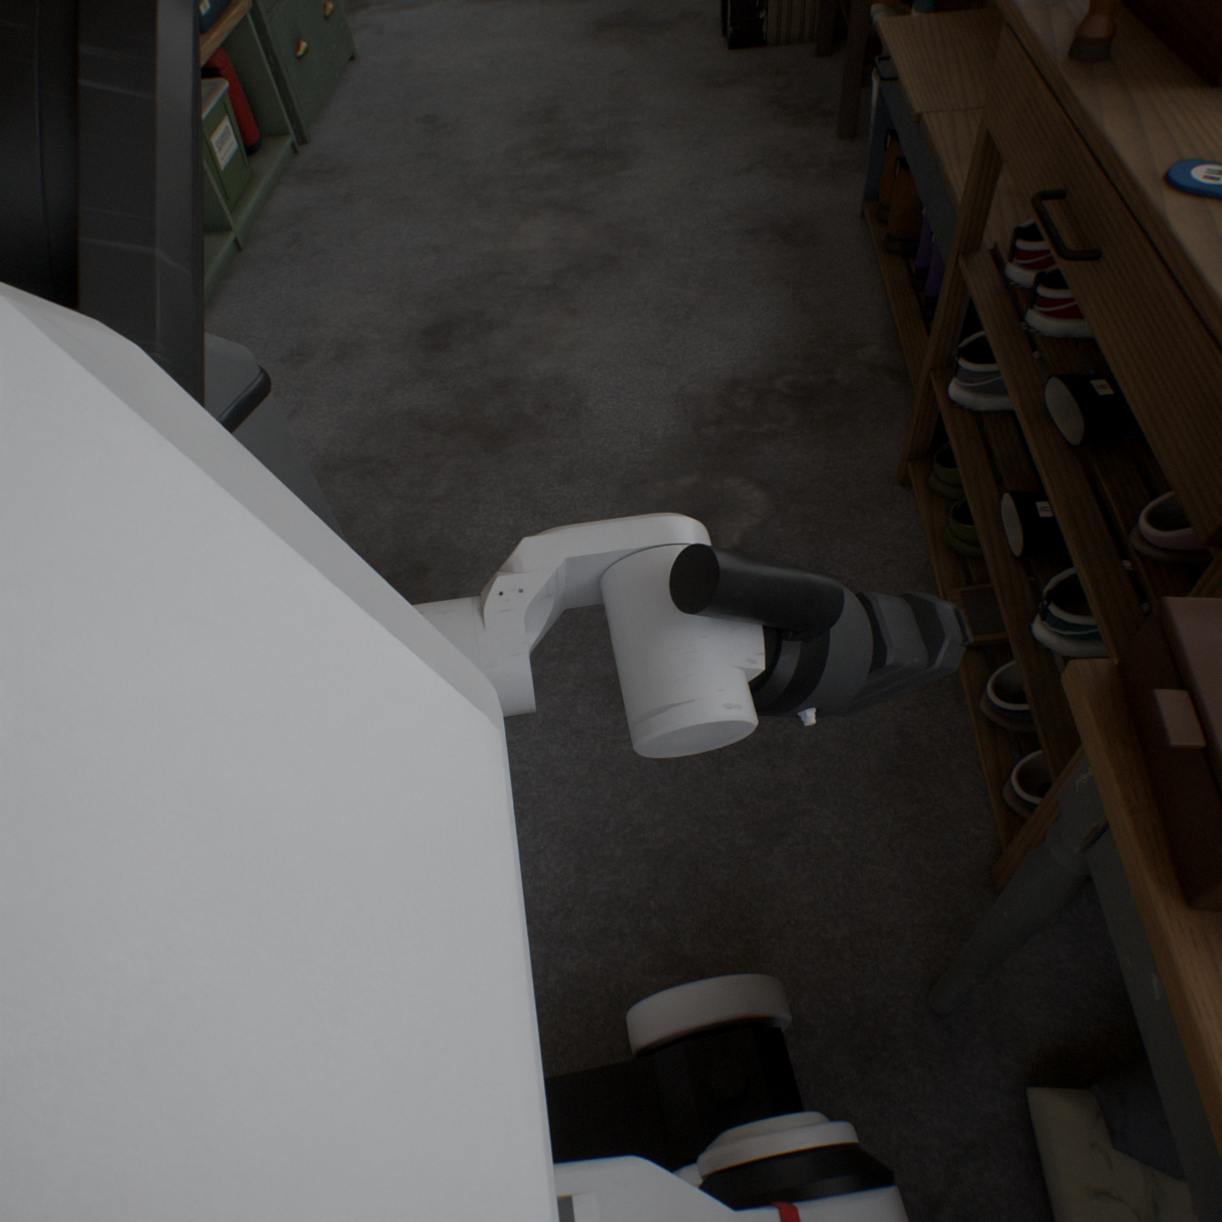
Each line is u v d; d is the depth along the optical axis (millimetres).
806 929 1199
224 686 64
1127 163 778
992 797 1220
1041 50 952
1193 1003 447
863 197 2286
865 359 1959
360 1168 53
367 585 91
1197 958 460
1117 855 590
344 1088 55
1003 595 1171
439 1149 57
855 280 2156
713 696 409
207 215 2472
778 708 478
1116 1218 908
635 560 441
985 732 1281
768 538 1653
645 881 1263
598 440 1877
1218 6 832
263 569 74
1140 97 853
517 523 1744
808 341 2021
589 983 1183
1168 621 507
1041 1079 1061
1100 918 1170
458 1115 60
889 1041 1103
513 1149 61
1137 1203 913
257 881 58
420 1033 61
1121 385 793
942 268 1836
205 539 71
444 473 1859
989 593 1398
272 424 1115
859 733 1378
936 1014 1117
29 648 55
